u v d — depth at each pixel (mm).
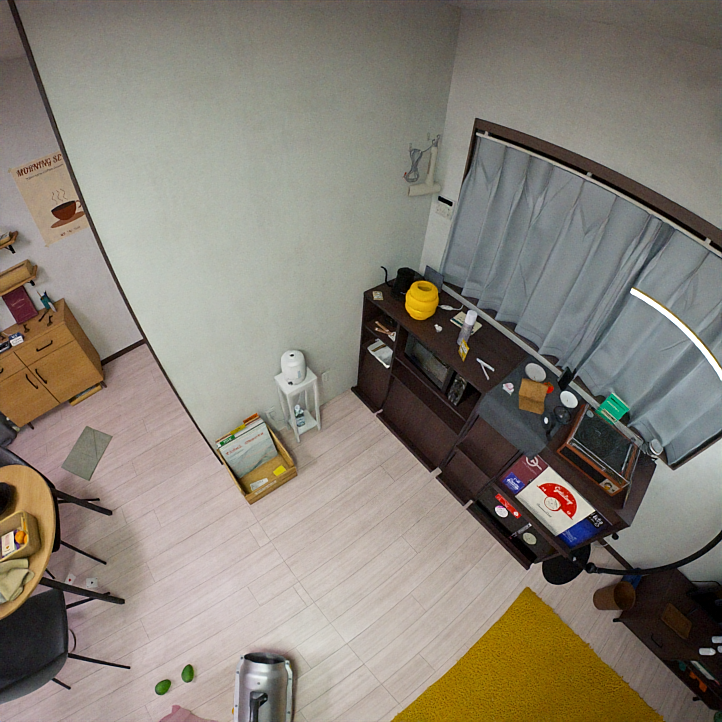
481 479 1865
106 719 991
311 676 1315
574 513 1316
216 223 1112
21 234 1541
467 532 1881
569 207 1203
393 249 1860
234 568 1677
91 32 480
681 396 1090
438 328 1727
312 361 2052
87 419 2223
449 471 2069
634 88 734
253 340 1620
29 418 1980
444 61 1165
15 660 819
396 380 2189
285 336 1755
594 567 1547
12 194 1365
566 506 1345
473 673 1304
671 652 1075
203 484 2003
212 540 1772
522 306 1683
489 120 1252
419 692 1267
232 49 725
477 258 1717
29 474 1206
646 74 679
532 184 1302
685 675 1053
